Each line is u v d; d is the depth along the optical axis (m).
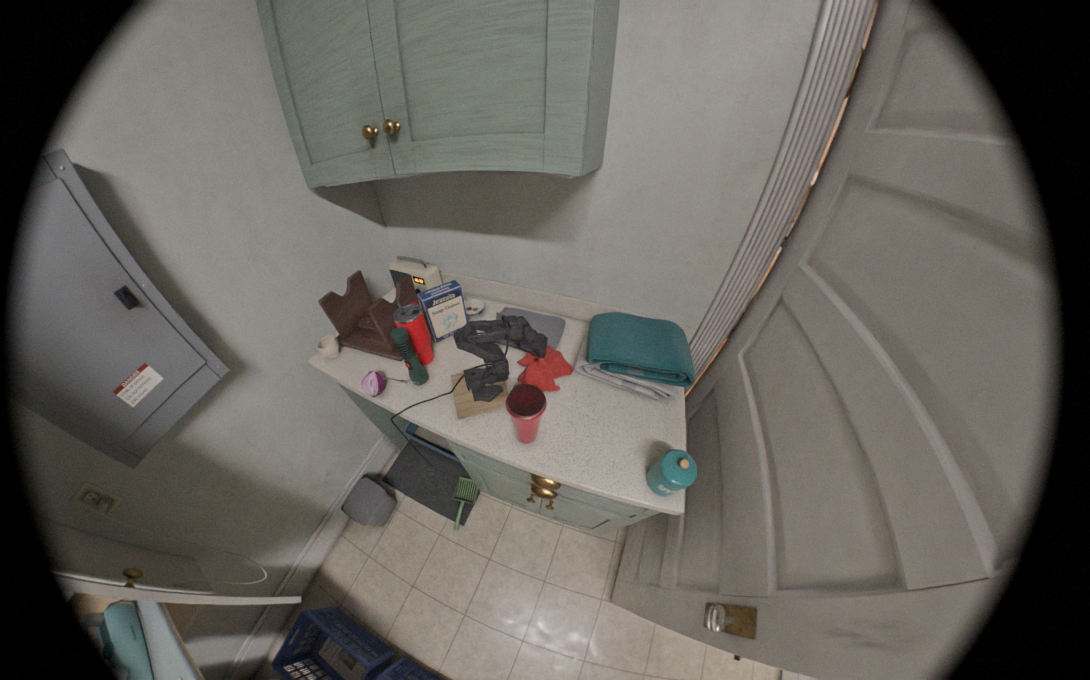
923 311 0.160
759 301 0.624
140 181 0.207
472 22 0.253
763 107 0.353
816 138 0.329
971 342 0.095
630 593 0.775
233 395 0.554
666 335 0.715
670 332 0.725
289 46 0.295
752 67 0.307
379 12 0.243
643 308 0.861
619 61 0.405
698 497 0.663
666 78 0.398
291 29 0.265
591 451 0.606
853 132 0.251
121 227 0.201
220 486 0.508
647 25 0.328
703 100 0.401
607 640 0.788
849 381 0.275
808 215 0.421
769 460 0.432
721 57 0.320
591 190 0.658
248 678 0.407
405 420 1.455
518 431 0.562
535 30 0.248
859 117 0.227
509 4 0.224
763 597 0.273
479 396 0.680
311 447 0.882
